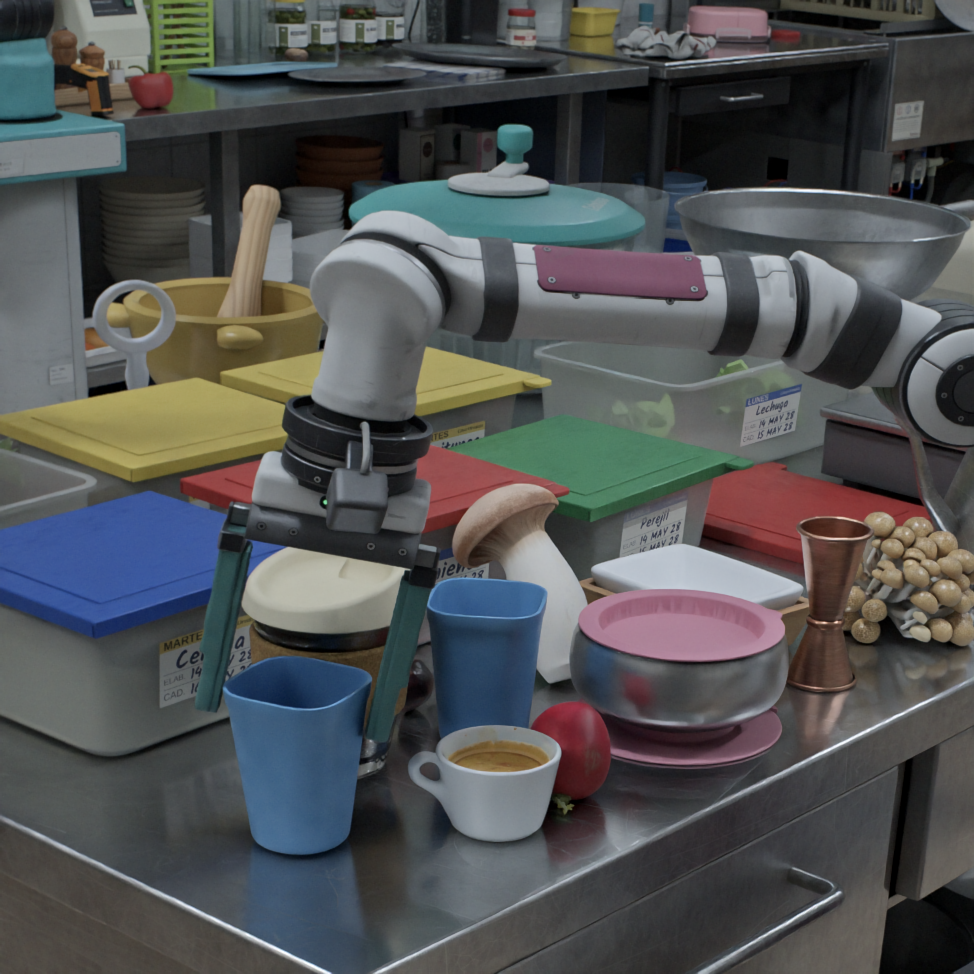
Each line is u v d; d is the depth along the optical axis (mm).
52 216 3323
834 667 1383
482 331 1029
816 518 1371
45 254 3340
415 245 1008
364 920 1083
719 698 1254
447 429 1666
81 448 1456
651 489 1517
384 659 1104
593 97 5173
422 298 999
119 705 1229
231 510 1076
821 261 1064
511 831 1164
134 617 1191
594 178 5254
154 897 1099
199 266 4461
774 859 1304
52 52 4020
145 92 3997
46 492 1672
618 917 1193
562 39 5319
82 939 1216
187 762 1241
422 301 1000
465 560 1366
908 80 5748
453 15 5083
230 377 1646
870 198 2456
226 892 1102
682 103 5095
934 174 6112
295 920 1080
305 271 4603
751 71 5276
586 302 1028
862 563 1508
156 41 4441
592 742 1205
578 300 1027
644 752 1280
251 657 1208
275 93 4294
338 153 4976
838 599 1365
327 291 1015
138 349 1673
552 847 1167
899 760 1374
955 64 5894
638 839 1181
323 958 1047
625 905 1186
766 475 1768
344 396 1027
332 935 1068
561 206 1960
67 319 3413
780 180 6016
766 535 1632
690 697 1250
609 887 1167
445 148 5246
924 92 5825
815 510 1690
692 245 2309
